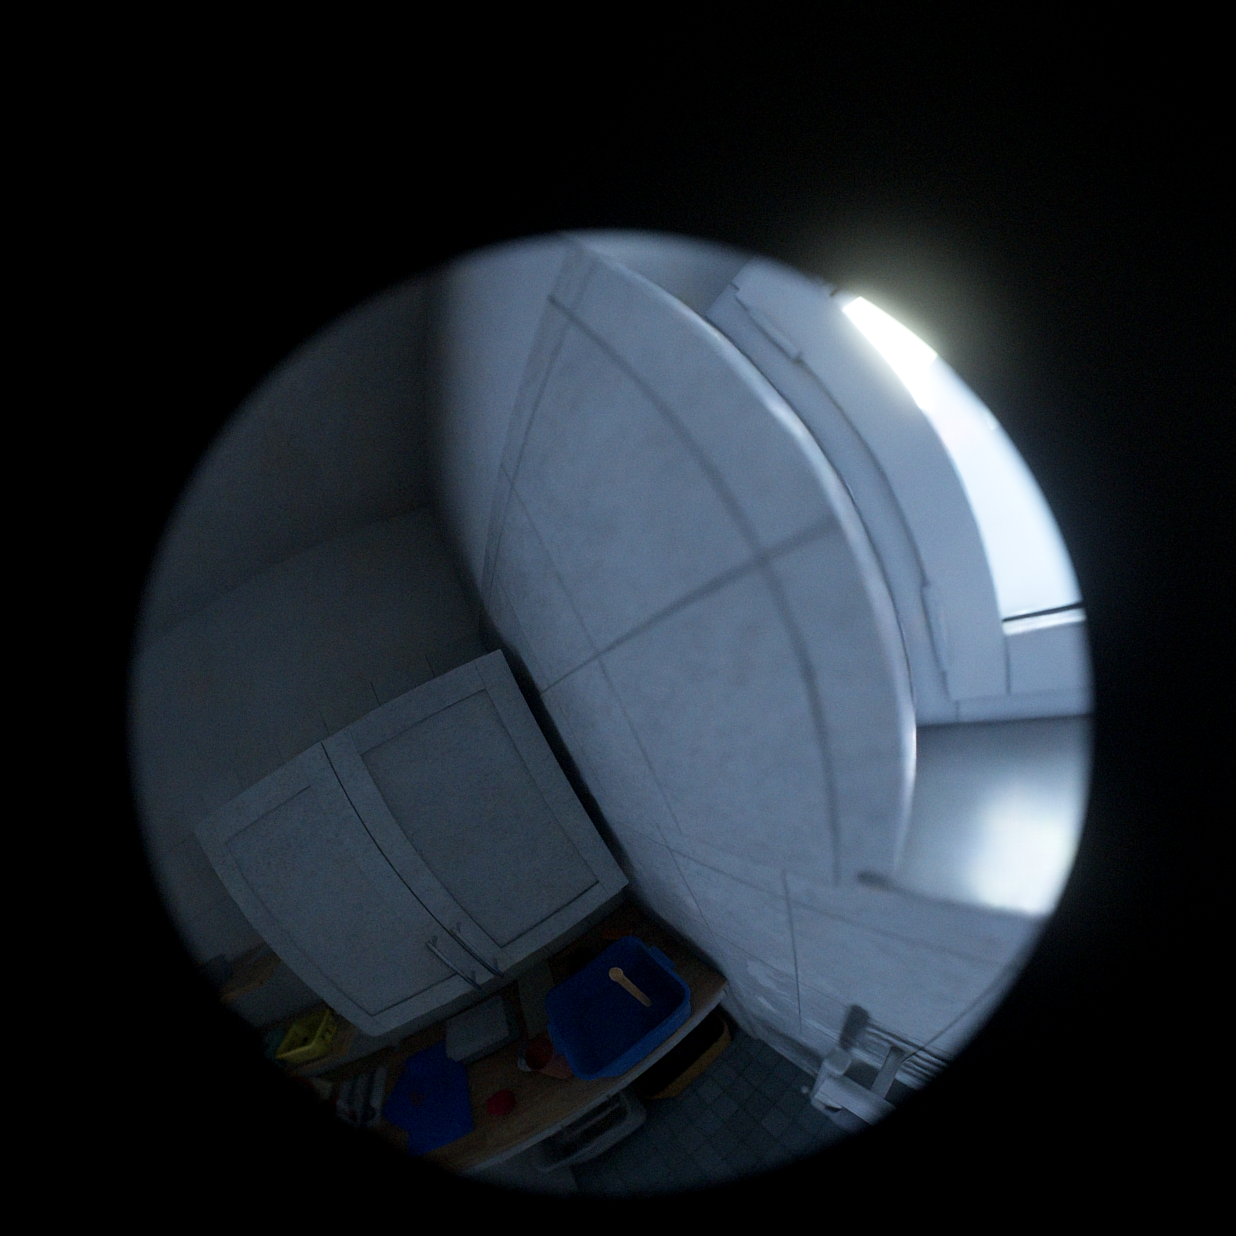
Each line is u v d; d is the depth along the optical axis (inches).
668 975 20.49
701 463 4.11
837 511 2.84
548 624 13.86
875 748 4.02
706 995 19.10
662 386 3.40
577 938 34.47
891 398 2.69
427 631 29.26
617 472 5.76
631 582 7.72
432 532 29.35
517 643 19.98
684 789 10.77
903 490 4.26
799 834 6.60
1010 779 3.04
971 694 4.93
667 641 7.79
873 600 3.10
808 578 3.89
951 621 4.87
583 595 10.05
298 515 15.43
